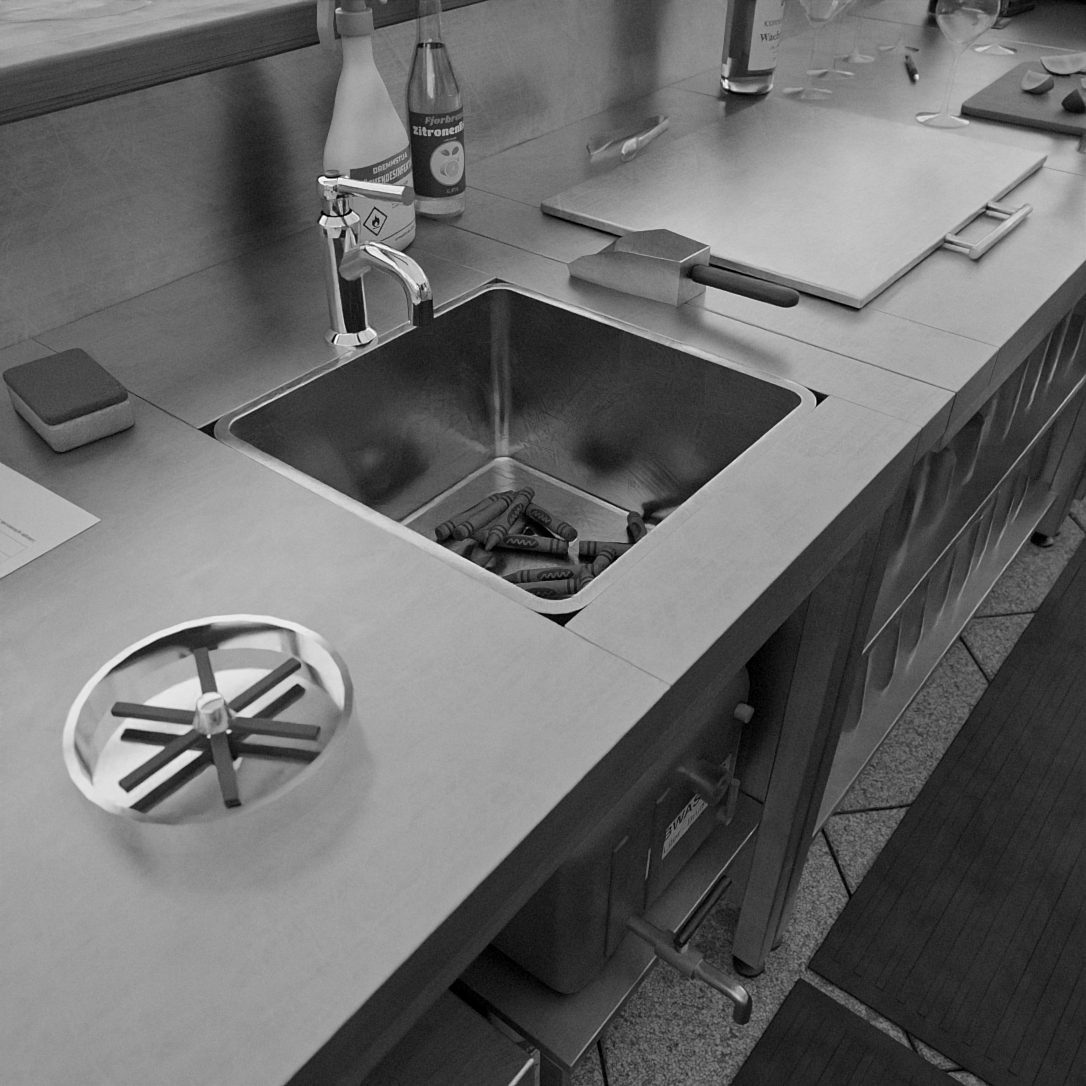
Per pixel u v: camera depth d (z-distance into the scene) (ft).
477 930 1.741
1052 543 7.098
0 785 1.818
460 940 1.703
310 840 1.733
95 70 2.757
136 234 3.230
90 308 3.207
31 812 1.774
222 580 2.244
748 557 2.313
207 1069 1.442
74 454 2.616
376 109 3.273
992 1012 4.558
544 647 2.090
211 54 2.998
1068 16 6.355
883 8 6.499
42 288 3.063
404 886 1.667
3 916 1.622
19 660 2.054
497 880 1.724
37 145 2.889
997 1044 4.444
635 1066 4.391
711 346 3.071
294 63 3.432
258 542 2.346
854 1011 4.579
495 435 3.711
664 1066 4.391
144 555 2.308
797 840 4.157
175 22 2.952
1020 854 5.185
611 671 2.039
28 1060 1.451
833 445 2.664
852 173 4.087
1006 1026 4.505
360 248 2.835
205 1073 1.438
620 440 3.388
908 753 5.703
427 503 3.556
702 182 4.002
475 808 1.785
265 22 3.093
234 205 3.467
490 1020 3.950
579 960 3.369
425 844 1.728
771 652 3.743
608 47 4.679
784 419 2.760
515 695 1.988
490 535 3.303
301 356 3.013
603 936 3.421
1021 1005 4.583
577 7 4.411
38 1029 1.485
